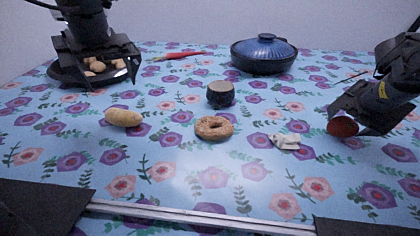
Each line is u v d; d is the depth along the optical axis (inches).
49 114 21.94
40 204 13.21
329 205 14.20
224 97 21.53
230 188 15.19
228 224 12.49
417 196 14.75
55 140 18.95
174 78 28.22
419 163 17.05
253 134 19.67
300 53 35.29
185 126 20.52
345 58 33.71
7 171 16.28
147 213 12.99
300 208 14.03
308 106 23.25
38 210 12.90
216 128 18.90
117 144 18.59
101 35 12.79
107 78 25.02
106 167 16.61
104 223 13.21
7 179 14.63
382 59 13.08
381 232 11.97
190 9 34.19
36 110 22.47
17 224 11.80
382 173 16.27
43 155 17.56
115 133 19.70
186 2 33.41
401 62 10.59
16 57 27.74
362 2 30.34
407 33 12.02
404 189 15.18
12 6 26.43
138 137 19.29
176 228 12.99
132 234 12.70
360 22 32.49
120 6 35.25
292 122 21.07
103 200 13.66
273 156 17.57
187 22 35.96
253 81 27.65
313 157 17.50
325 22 33.14
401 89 11.73
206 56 34.13
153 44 38.39
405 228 12.15
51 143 18.65
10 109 22.60
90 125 20.58
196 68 30.64
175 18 35.68
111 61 29.04
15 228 11.58
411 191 15.06
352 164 16.94
